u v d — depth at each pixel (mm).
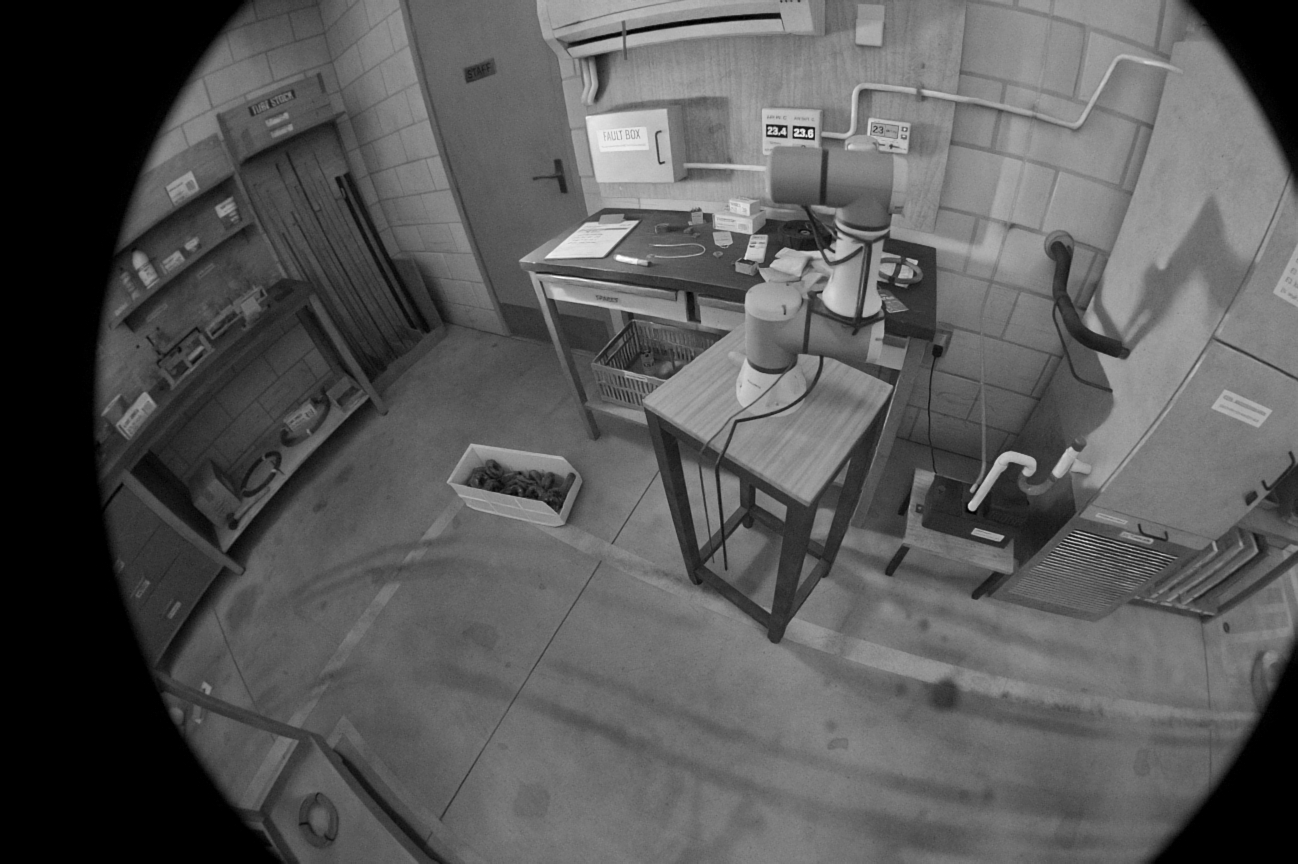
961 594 1255
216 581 1259
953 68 775
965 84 824
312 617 1220
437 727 1000
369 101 1594
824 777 914
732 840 808
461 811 819
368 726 960
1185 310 524
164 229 944
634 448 1826
